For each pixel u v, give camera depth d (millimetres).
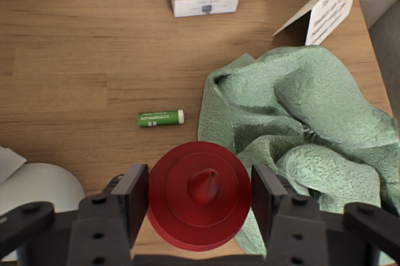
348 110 276
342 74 289
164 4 366
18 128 302
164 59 343
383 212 86
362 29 384
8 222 80
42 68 325
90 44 339
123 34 348
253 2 380
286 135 285
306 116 289
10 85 315
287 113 324
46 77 322
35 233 81
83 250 59
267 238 105
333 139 290
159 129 316
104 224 69
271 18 375
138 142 310
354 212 86
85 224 69
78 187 243
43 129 304
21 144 297
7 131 300
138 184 116
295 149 256
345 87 283
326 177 246
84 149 302
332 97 279
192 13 361
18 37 333
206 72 343
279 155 285
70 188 232
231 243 288
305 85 285
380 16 524
